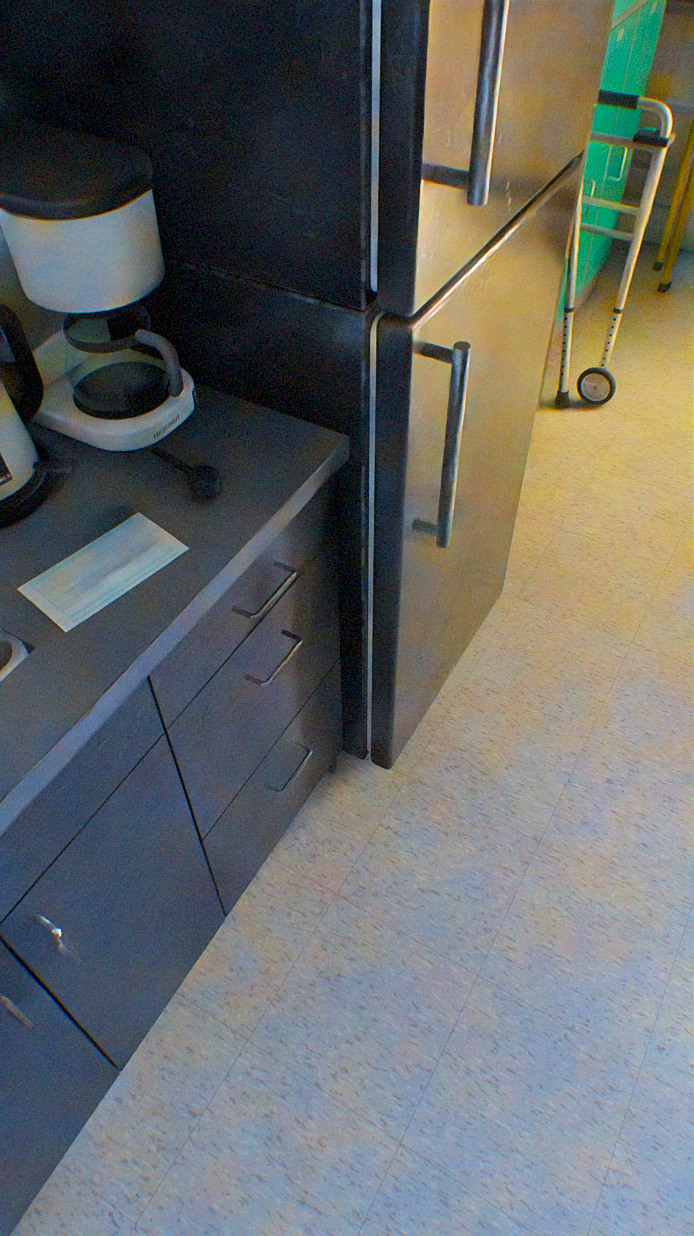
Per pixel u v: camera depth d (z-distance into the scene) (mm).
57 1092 1163
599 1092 1402
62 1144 1246
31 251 915
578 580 2190
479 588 1855
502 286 1225
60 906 980
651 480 2454
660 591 2159
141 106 982
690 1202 1299
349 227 945
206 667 1074
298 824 1738
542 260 1348
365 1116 1384
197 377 1249
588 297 3166
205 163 988
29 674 867
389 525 1246
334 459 1116
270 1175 1331
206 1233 1283
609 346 2587
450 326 1103
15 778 785
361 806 1763
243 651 1152
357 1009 1495
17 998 973
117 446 1092
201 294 1132
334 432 1135
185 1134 1371
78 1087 1219
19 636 901
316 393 1143
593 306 3130
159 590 943
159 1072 1433
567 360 2606
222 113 932
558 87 1119
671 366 2853
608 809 1749
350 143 878
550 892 1632
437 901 1624
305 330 1079
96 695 847
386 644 1457
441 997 1506
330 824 1736
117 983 1201
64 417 1102
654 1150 1345
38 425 1157
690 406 2697
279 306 1075
